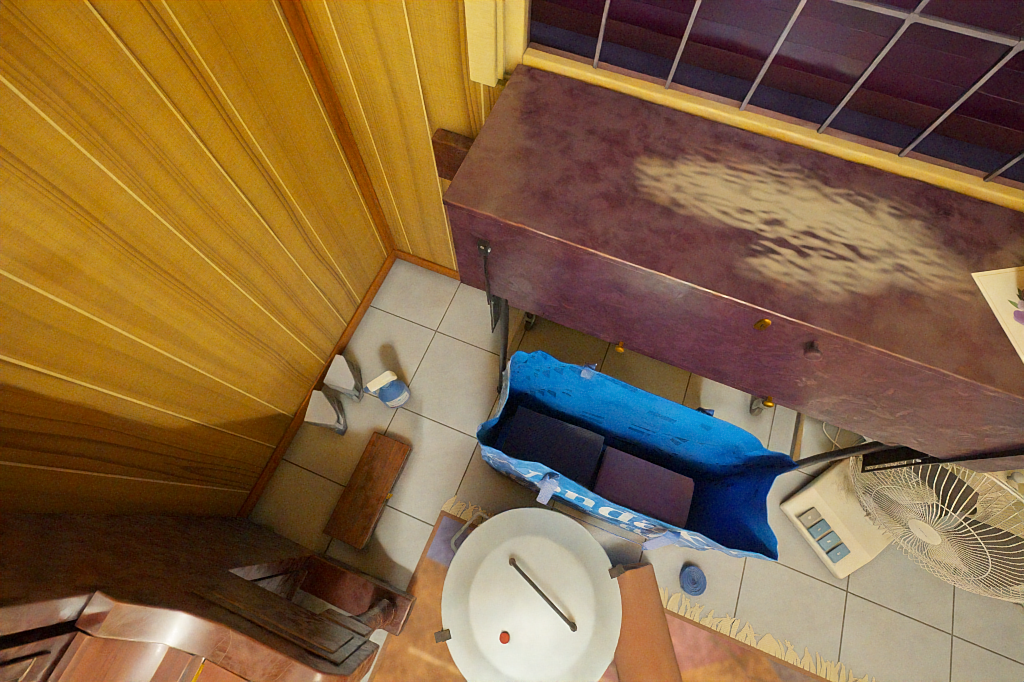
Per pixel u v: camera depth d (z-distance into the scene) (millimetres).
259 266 1107
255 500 1457
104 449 886
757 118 800
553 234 659
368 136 1213
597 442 1269
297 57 987
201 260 941
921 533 1105
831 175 702
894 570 1415
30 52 581
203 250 937
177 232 867
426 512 1465
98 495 911
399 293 1747
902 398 687
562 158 709
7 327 664
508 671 944
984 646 1344
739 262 645
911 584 1401
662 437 1264
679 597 1381
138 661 630
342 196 1325
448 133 1072
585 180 694
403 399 1549
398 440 1546
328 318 1495
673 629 1347
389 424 1565
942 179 760
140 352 884
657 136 727
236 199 970
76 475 850
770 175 701
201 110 825
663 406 1045
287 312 1277
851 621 1364
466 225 728
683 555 1425
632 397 1069
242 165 953
